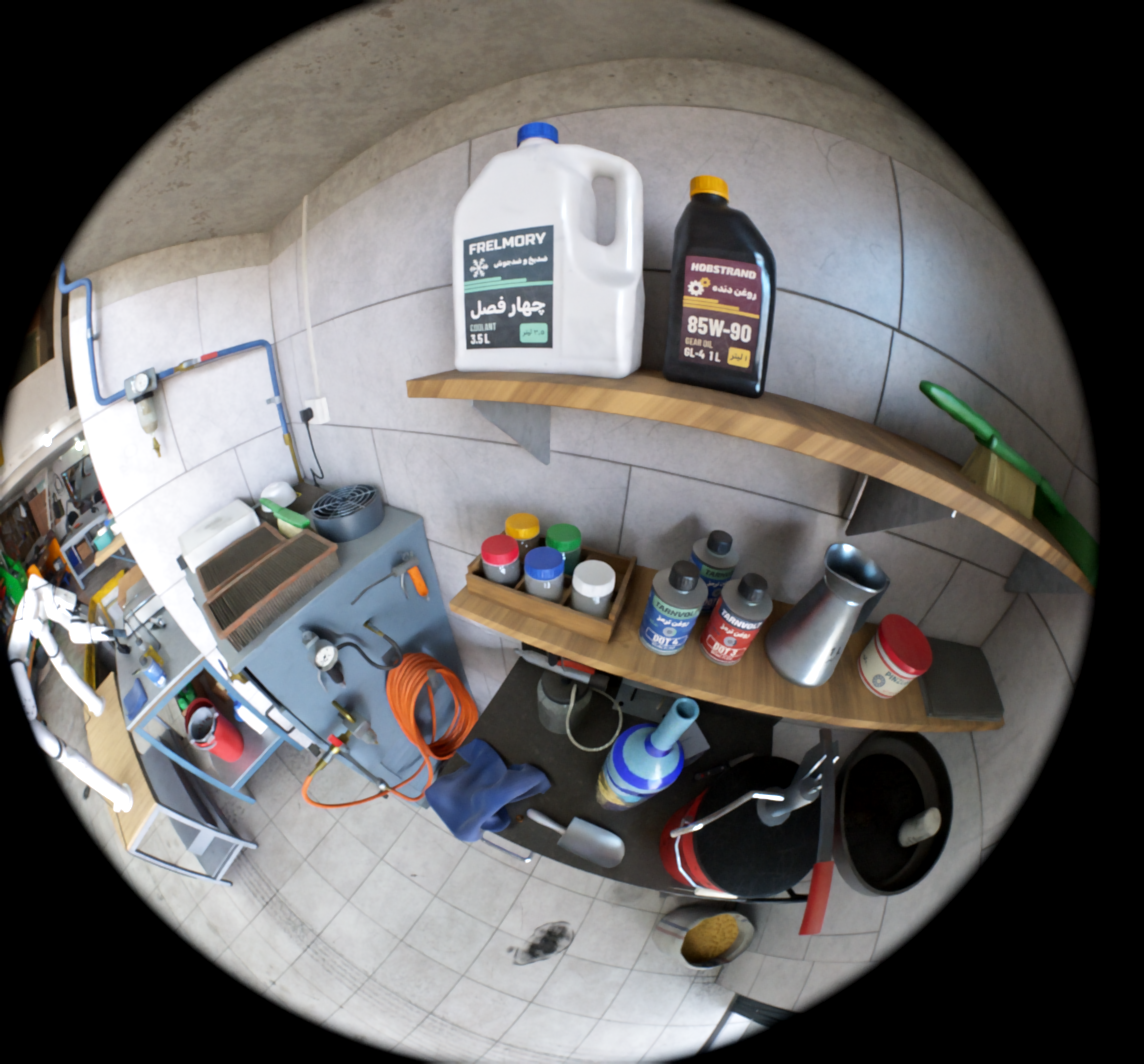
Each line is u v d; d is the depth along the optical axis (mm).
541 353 289
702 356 263
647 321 374
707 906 555
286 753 1094
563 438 518
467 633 982
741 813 301
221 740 769
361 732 566
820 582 328
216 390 604
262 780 915
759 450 392
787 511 410
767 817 280
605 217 313
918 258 133
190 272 356
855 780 318
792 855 215
